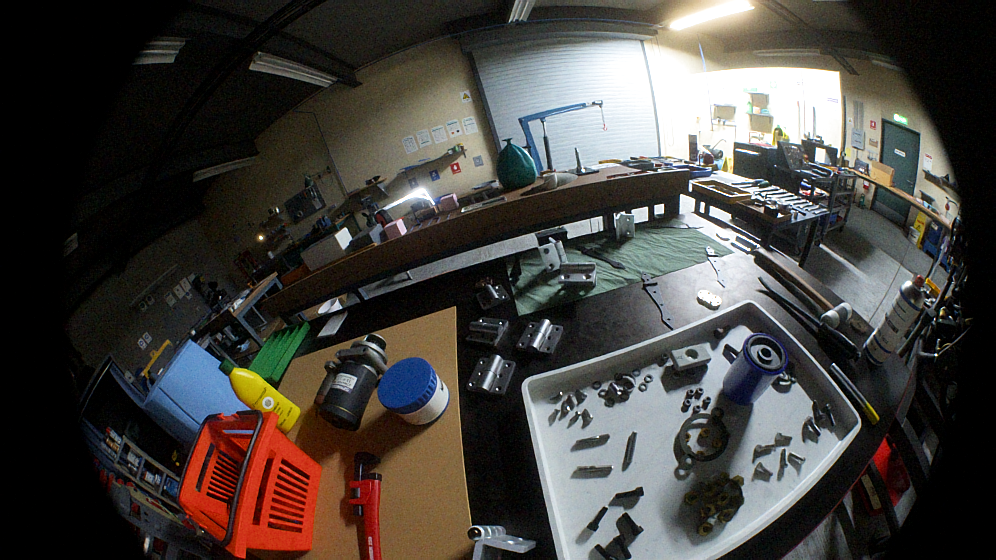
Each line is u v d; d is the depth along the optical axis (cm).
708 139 325.3
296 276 89.2
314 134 281.1
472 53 251.9
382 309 71.0
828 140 103.6
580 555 16.8
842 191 101.2
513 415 35.0
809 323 27.8
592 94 311.9
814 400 18.2
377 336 49.1
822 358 21.9
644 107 326.4
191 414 21.8
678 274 50.8
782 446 16.9
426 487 27.1
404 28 173.8
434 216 109.8
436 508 24.4
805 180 134.7
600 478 24.1
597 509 21.0
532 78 290.2
